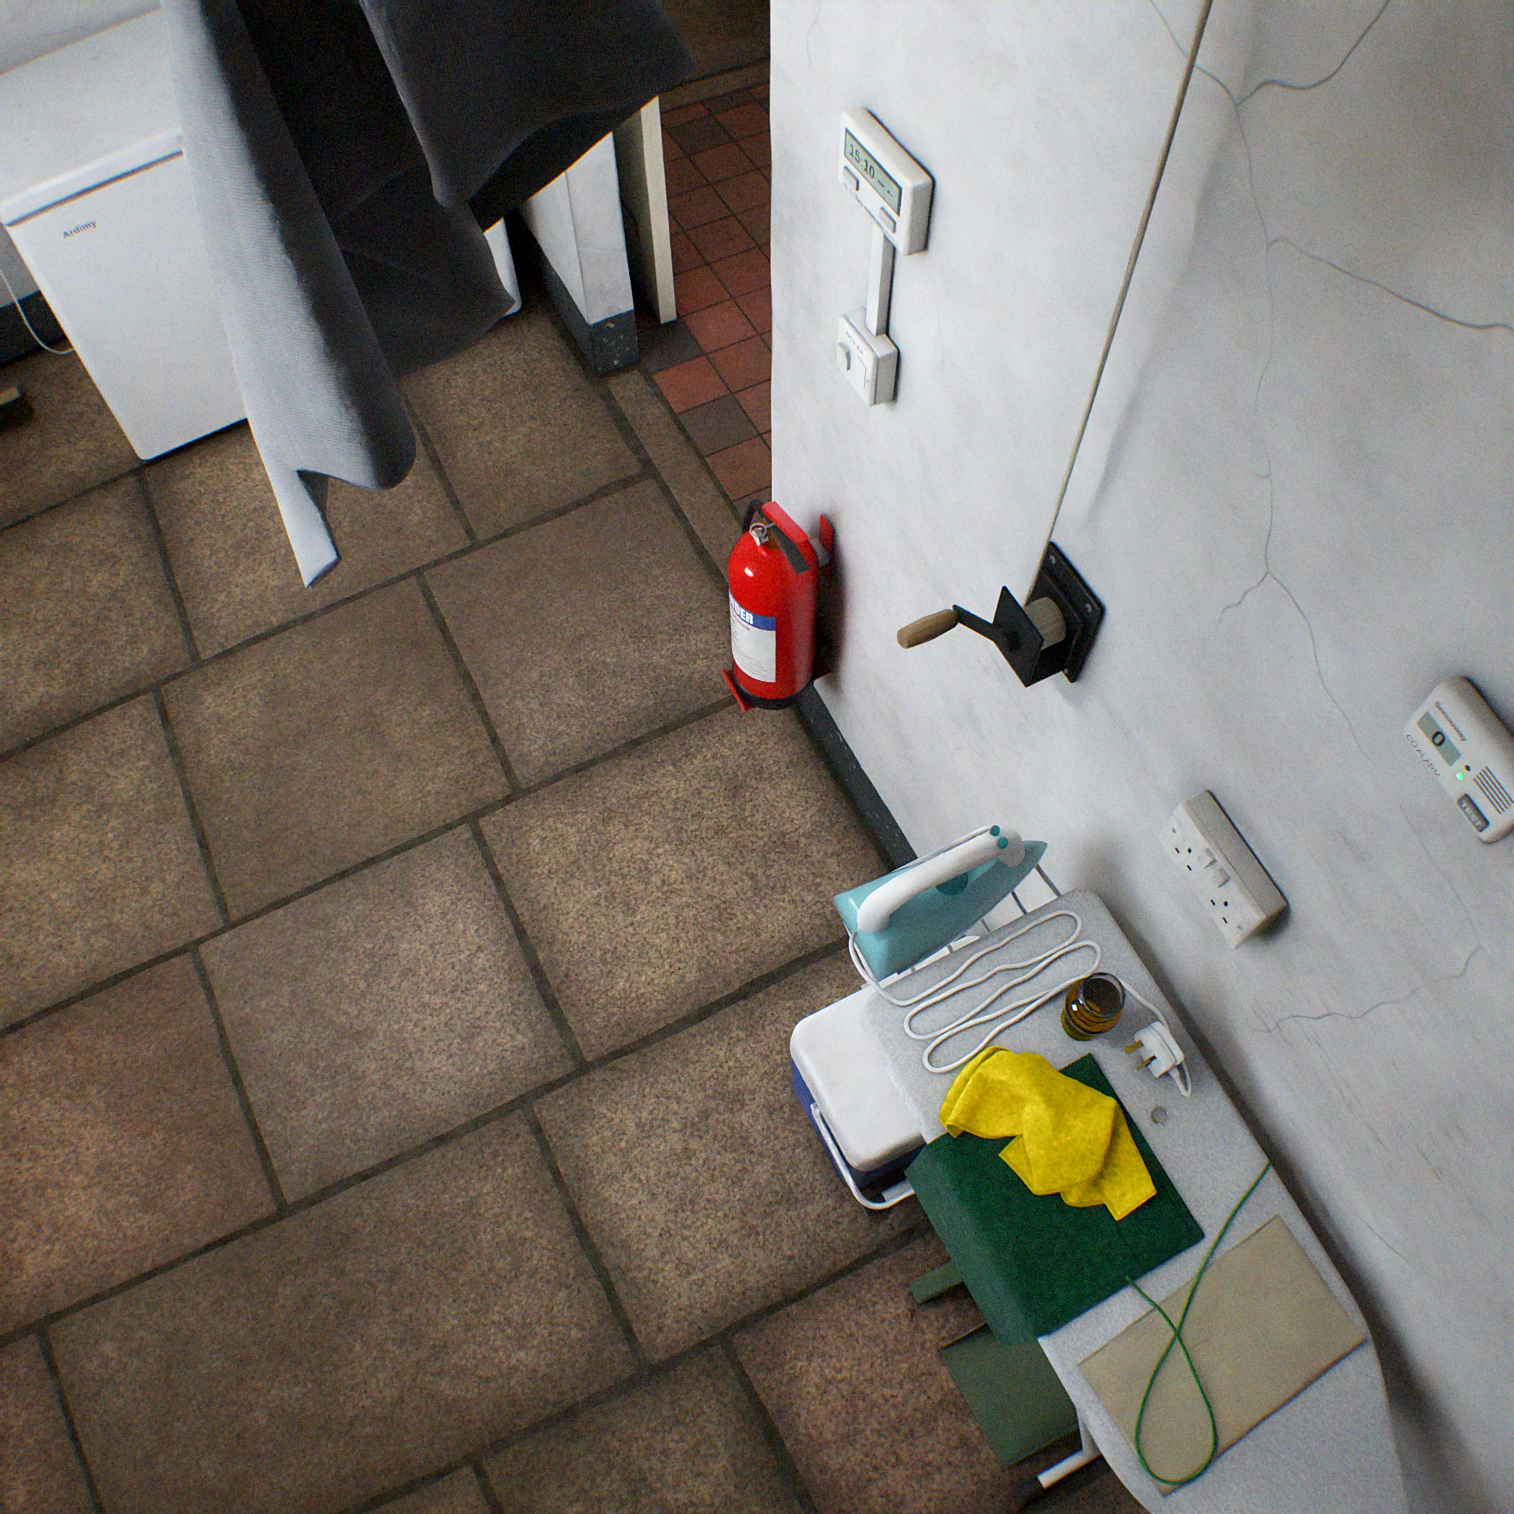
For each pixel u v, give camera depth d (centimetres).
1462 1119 106.3
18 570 282.2
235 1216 217.1
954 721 184.6
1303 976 123.4
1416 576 86.0
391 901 245.0
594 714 263.9
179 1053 230.6
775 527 189.4
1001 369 128.2
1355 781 102.8
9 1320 206.9
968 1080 142.1
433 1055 231.3
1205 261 92.2
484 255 72.4
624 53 55.4
